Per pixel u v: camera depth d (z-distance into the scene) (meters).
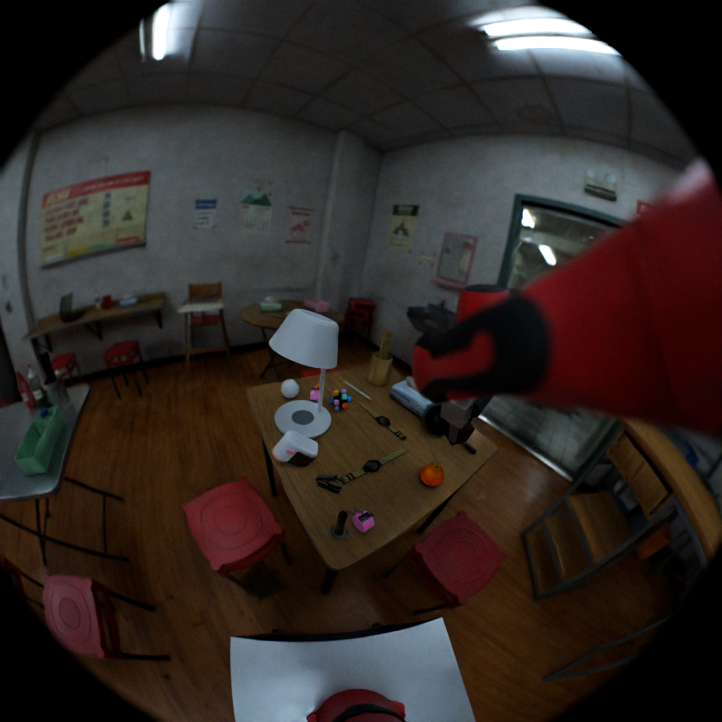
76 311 1.177
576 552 0.629
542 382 0.098
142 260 1.514
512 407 2.431
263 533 0.602
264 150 1.667
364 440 0.711
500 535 1.033
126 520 0.697
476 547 0.618
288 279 2.633
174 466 1.137
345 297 3.268
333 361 0.595
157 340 1.954
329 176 2.229
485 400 0.407
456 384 0.184
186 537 0.789
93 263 1.154
